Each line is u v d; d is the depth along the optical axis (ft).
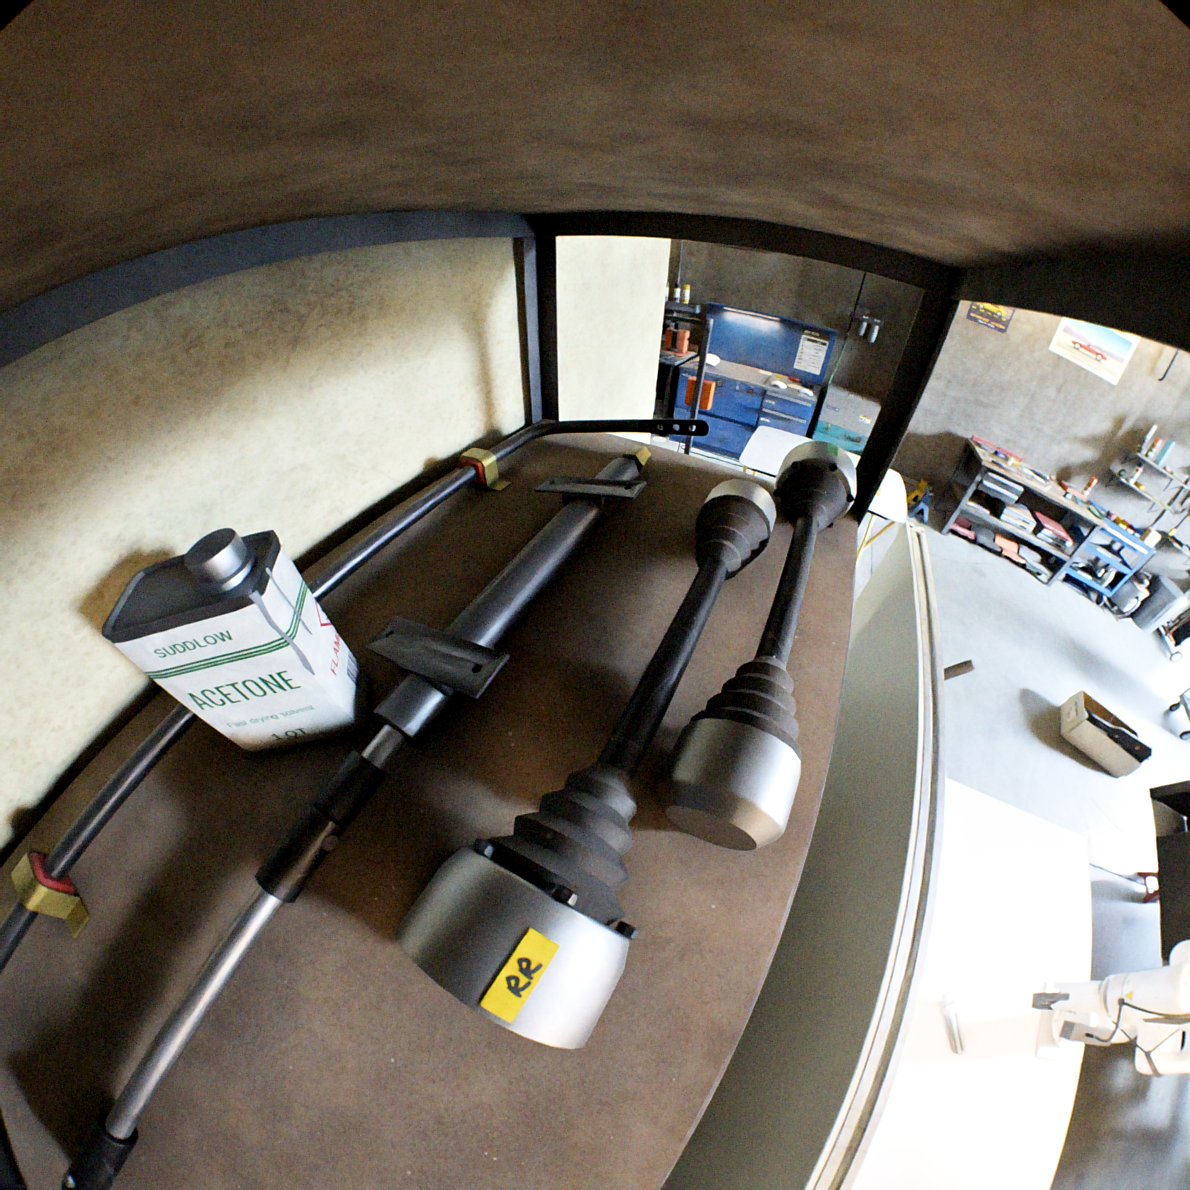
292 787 0.839
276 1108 0.358
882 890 0.837
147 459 0.781
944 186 0.323
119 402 0.648
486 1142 0.392
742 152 0.436
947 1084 1.276
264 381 1.005
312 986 0.549
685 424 1.784
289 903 0.655
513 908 0.455
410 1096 0.436
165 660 0.570
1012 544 10.604
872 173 0.380
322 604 1.268
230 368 0.889
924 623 1.392
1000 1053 1.307
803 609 1.317
